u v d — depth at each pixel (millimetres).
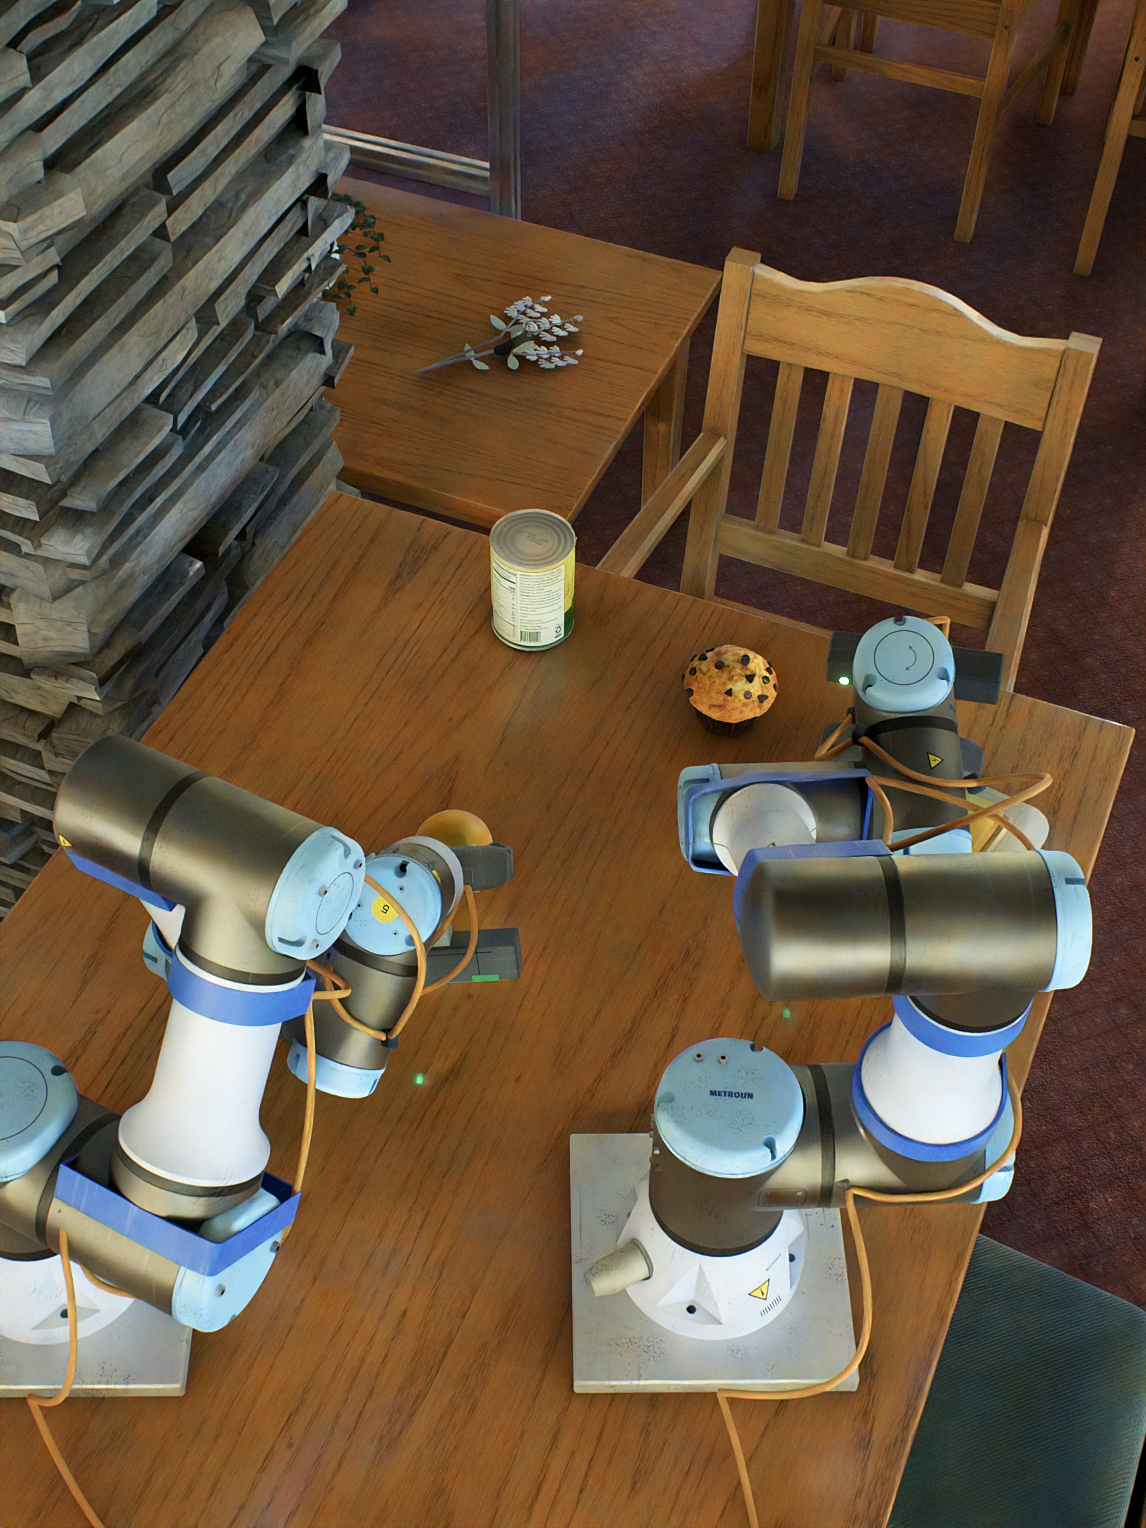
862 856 1044
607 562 1964
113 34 1469
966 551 2078
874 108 3744
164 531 1835
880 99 3765
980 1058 1102
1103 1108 2299
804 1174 1193
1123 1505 1553
